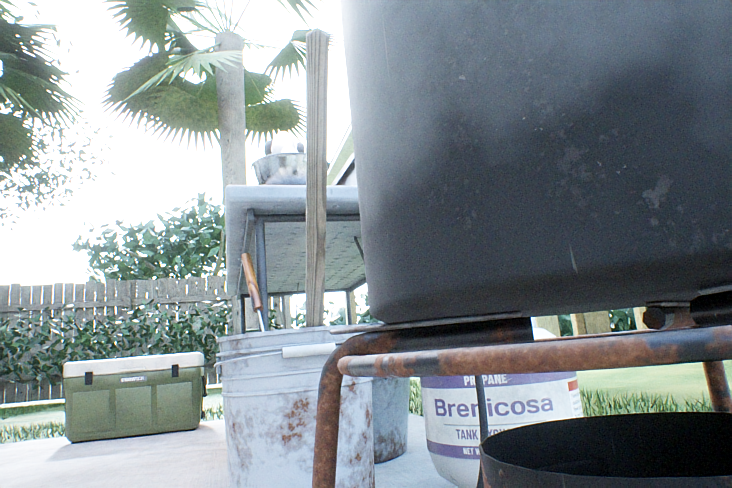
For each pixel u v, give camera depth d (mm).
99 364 2646
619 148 188
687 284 236
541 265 196
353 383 937
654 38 190
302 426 879
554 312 402
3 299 7597
